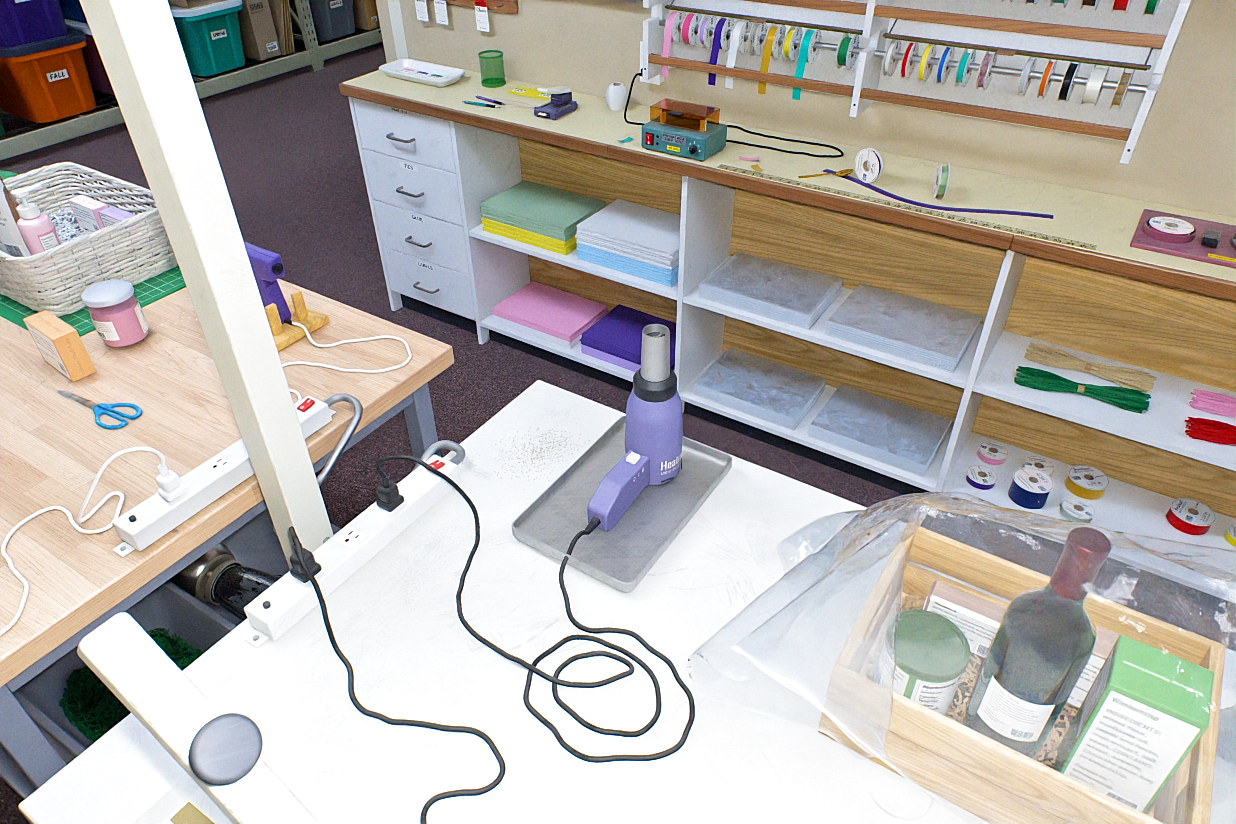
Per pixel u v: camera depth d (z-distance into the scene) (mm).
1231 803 883
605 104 2665
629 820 873
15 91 4724
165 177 901
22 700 1605
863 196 2083
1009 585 996
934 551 1031
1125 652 757
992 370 2231
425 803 885
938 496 2415
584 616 1079
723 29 2264
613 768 917
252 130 5110
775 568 1138
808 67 2300
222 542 1995
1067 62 1968
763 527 1199
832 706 913
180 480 1242
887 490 2551
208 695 998
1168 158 1967
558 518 1207
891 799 887
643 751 932
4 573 1154
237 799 562
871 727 893
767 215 2608
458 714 972
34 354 1577
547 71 2791
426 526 1210
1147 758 752
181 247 962
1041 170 2124
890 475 2475
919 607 1031
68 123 4836
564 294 3196
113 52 832
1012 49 1958
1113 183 2053
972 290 2374
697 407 2822
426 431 1665
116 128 5153
